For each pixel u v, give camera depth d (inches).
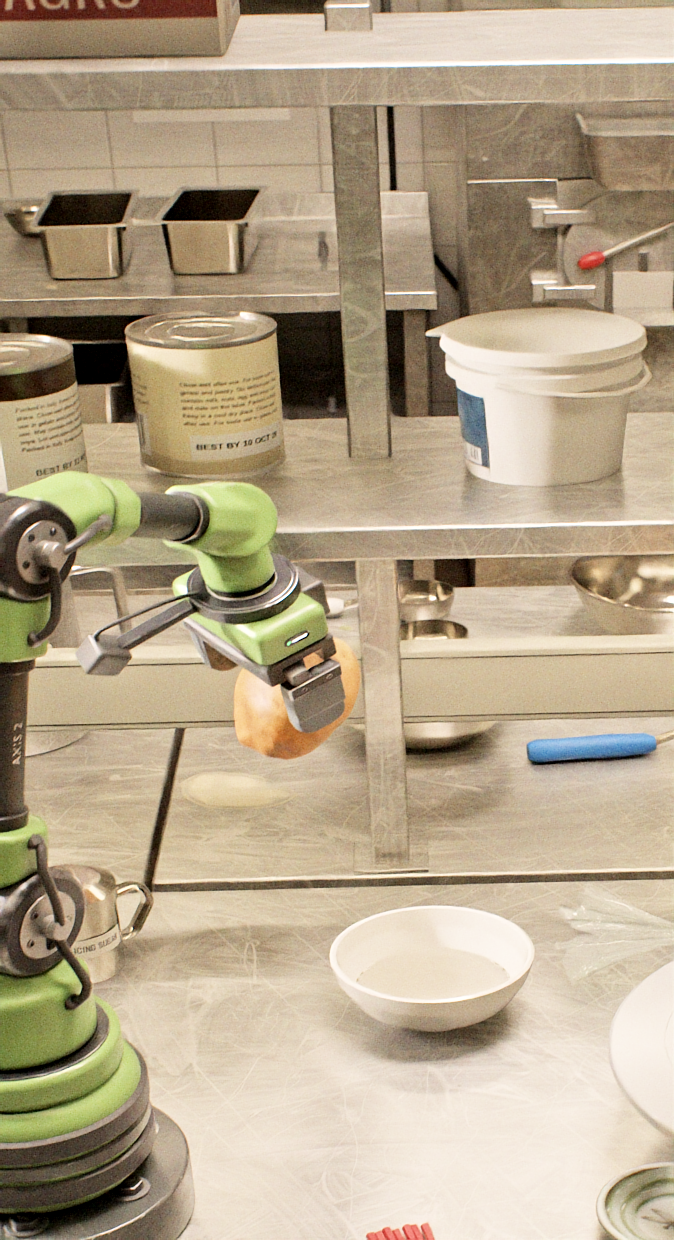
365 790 74.61
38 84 48.86
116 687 65.32
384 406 60.20
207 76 48.89
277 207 168.59
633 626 82.96
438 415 180.86
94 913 61.68
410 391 151.34
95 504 45.50
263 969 63.72
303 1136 56.02
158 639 87.54
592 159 131.08
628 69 49.12
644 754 77.02
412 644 65.30
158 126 166.14
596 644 65.18
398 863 69.37
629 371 57.35
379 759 67.03
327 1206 53.31
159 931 65.85
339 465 60.49
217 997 62.32
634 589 89.01
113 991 62.69
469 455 59.27
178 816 72.95
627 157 130.47
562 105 135.49
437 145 167.74
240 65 48.89
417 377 150.75
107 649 52.32
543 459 57.98
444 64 48.98
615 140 129.73
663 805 73.29
